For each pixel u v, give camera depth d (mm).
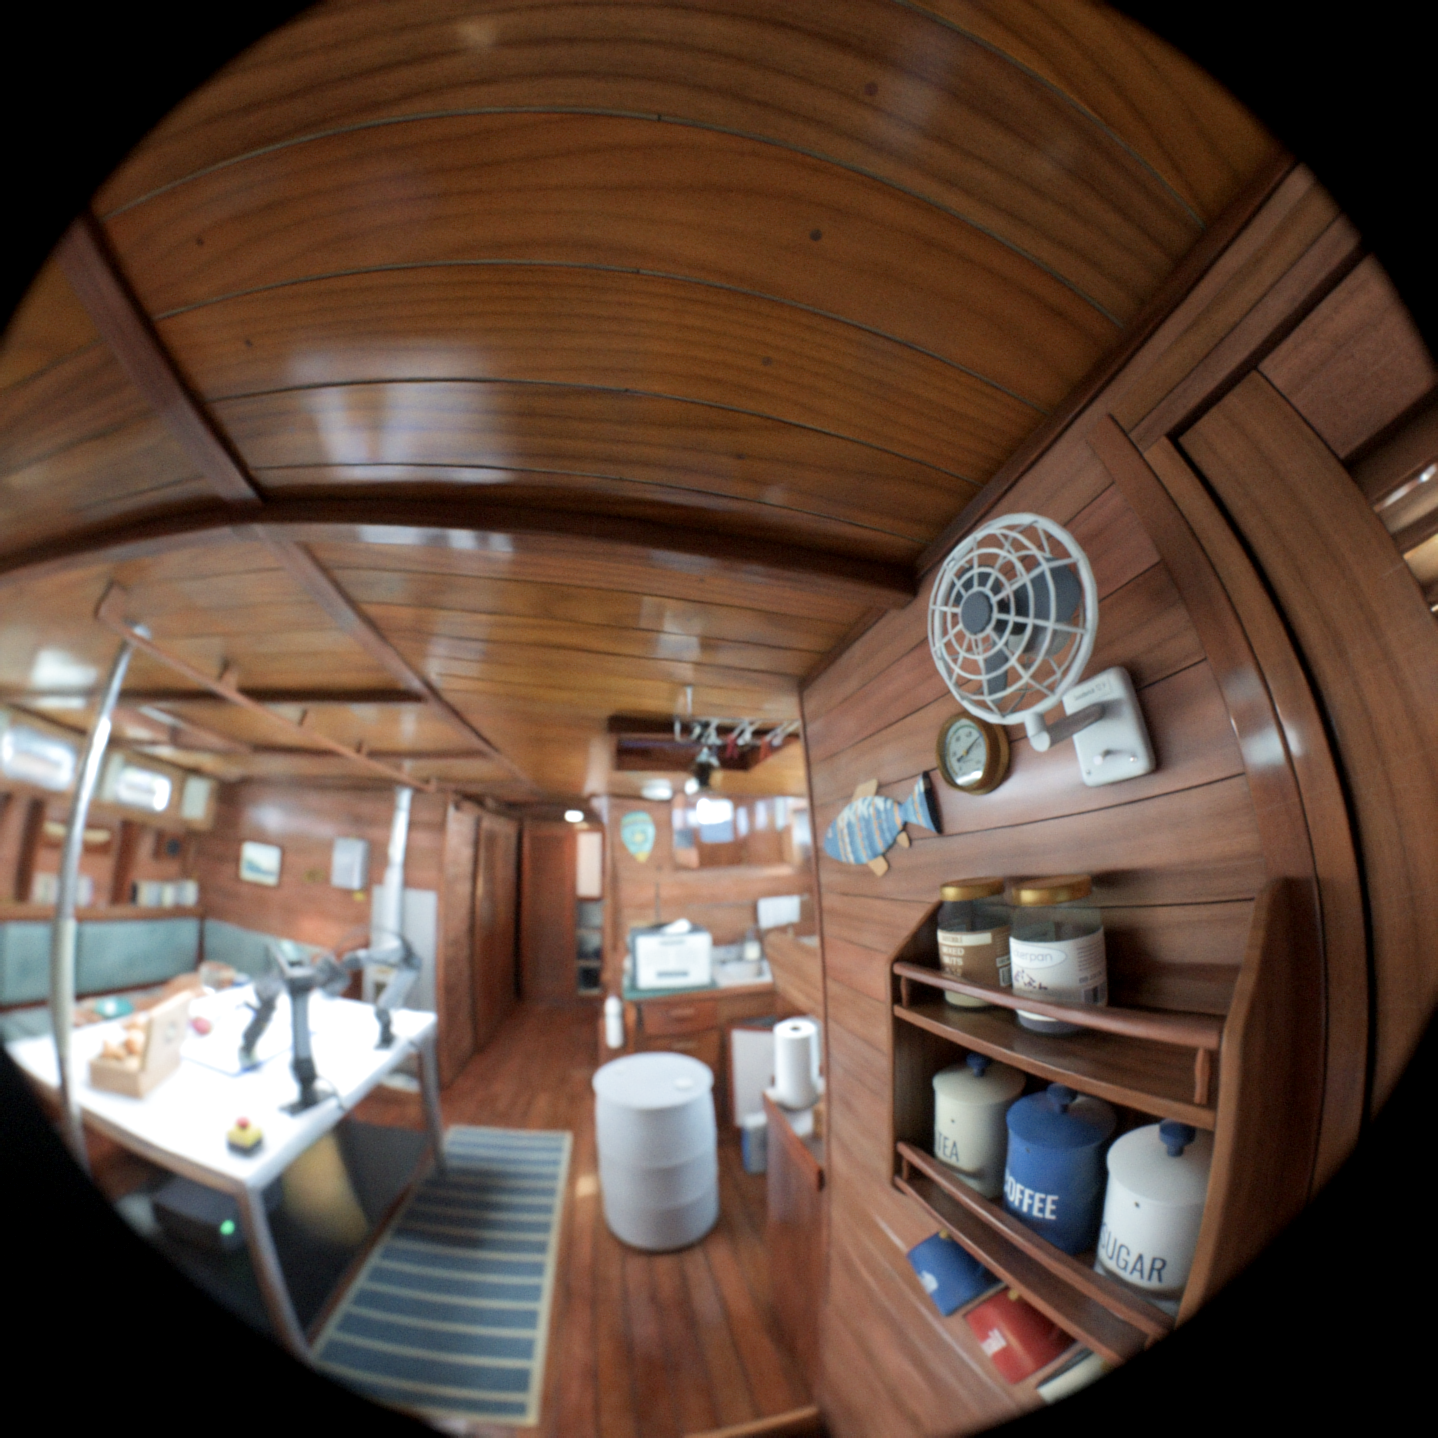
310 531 435
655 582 643
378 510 447
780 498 479
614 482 461
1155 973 206
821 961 760
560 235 217
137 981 1081
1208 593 197
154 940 1289
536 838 4488
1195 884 195
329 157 117
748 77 120
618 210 203
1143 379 216
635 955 1989
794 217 207
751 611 712
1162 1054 142
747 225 215
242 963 1745
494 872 3491
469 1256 712
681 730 1275
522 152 156
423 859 2460
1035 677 375
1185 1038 112
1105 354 244
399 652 884
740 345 309
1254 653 167
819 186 184
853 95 124
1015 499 391
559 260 235
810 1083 901
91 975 787
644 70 115
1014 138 123
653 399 362
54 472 198
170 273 129
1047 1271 113
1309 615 132
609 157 167
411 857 2444
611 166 173
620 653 870
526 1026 3132
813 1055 941
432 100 108
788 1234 654
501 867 3729
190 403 245
